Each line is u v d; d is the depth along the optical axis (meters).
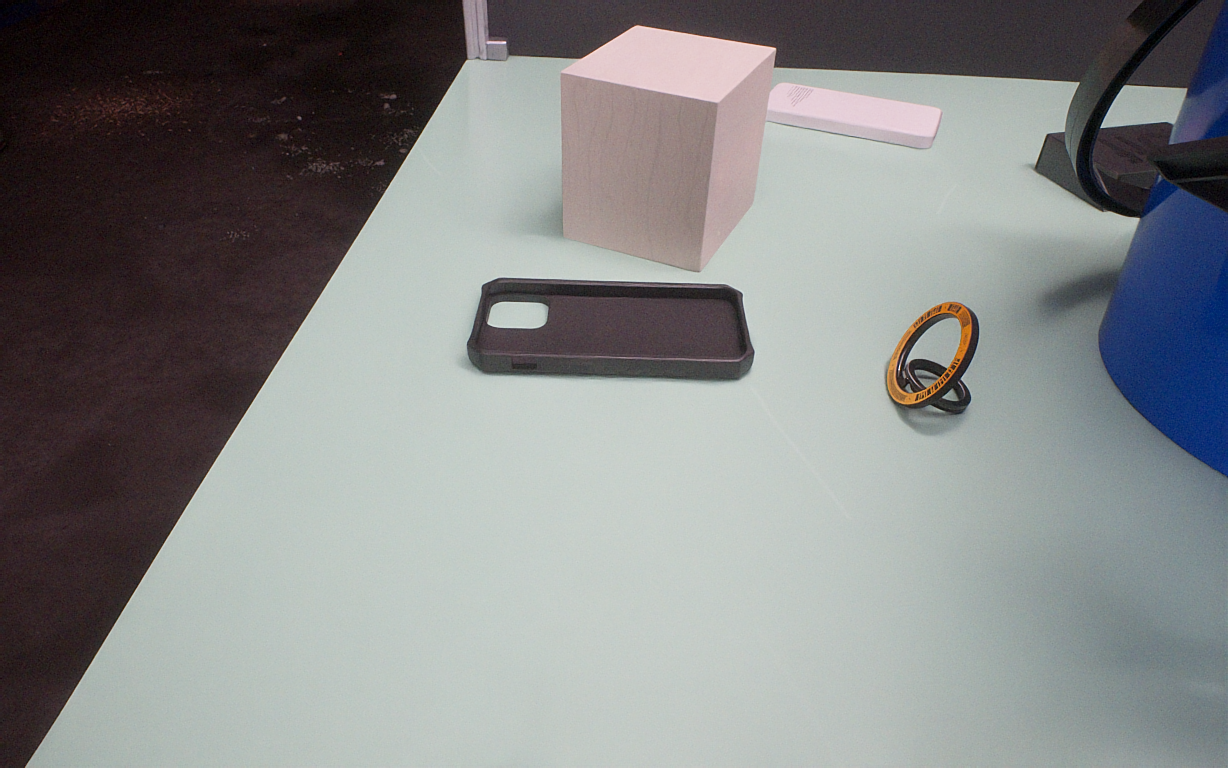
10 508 1.552
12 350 1.929
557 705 0.291
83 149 2.805
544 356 0.426
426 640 0.310
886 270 0.531
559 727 0.285
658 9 0.811
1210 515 0.372
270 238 2.367
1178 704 0.299
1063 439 0.409
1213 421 0.387
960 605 0.330
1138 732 0.290
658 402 0.421
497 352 0.426
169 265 2.238
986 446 0.403
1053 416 0.422
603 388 0.429
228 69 3.454
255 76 3.396
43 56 3.532
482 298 0.466
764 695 0.296
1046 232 0.578
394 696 0.292
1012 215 0.596
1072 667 0.309
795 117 0.712
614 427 0.405
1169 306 0.397
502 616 0.319
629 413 0.414
